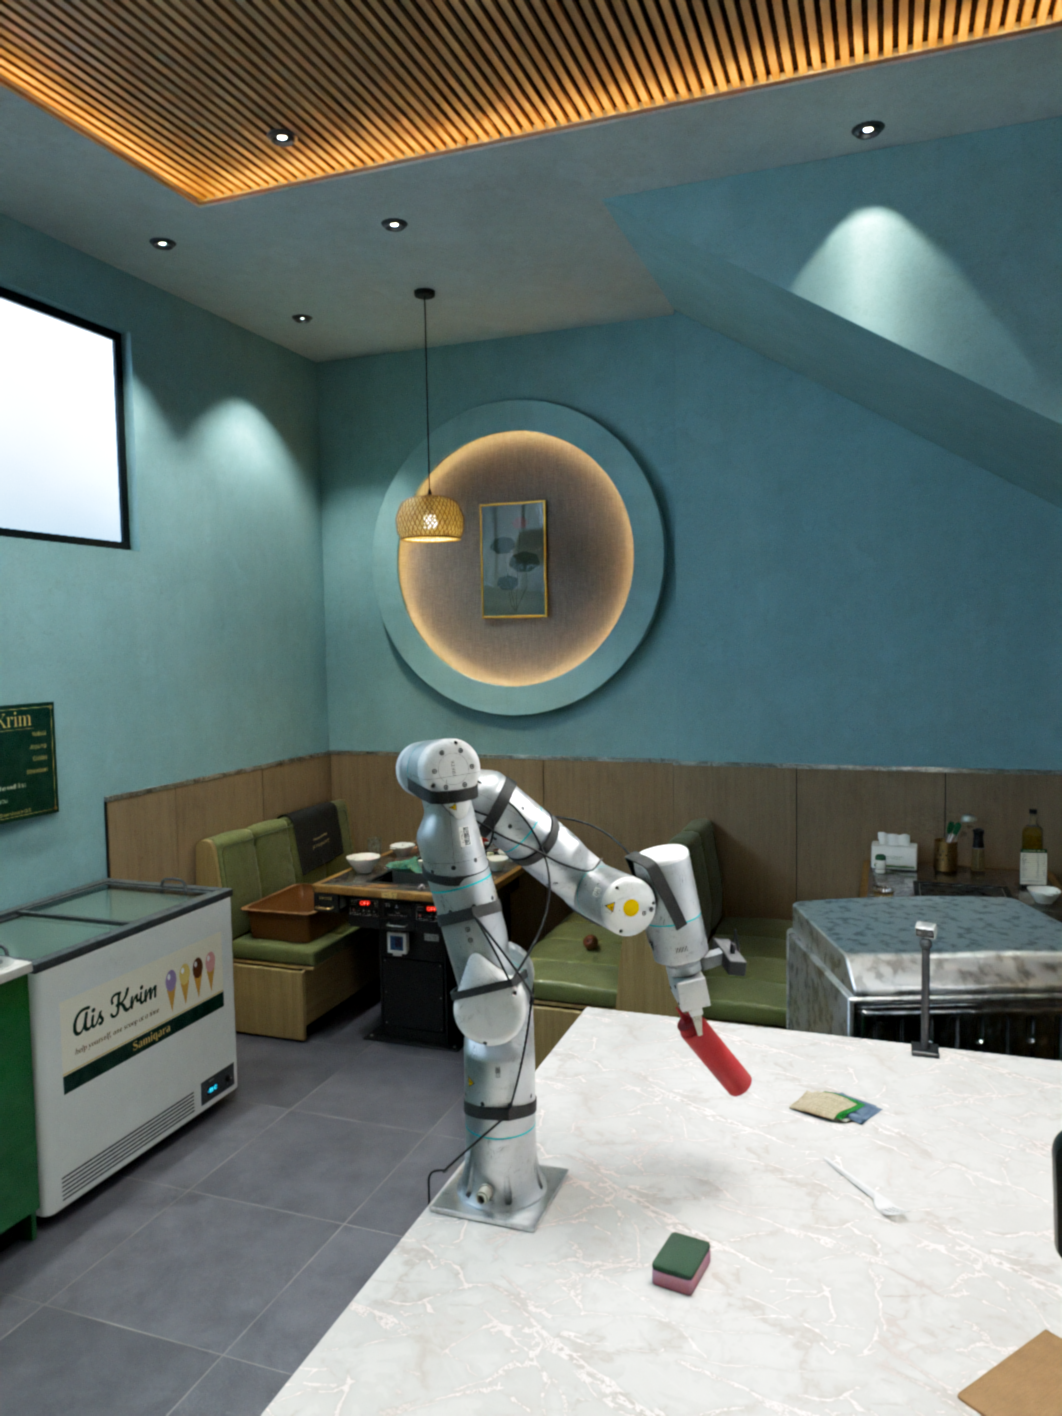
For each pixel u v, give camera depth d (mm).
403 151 3425
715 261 3576
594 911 1679
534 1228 1614
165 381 4485
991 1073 2169
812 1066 2220
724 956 1714
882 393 4117
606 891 1649
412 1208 3170
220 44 2769
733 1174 1780
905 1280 1480
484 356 5307
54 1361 2518
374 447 5573
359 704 5719
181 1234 3053
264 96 3065
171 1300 2745
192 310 4656
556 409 5115
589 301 4726
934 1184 1736
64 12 2627
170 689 4527
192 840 4645
